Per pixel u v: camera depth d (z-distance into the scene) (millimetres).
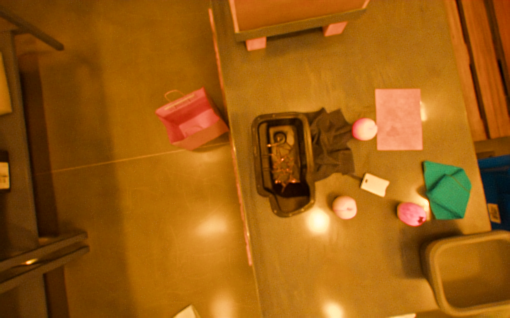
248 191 646
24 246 1055
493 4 1157
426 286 633
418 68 661
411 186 646
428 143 651
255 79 661
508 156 832
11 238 1057
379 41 665
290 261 637
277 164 638
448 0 1162
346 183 646
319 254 638
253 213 643
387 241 639
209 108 1273
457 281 617
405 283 633
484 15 1158
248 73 662
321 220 642
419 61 662
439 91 658
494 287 585
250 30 565
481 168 833
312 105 657
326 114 624
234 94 659
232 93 659
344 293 632
